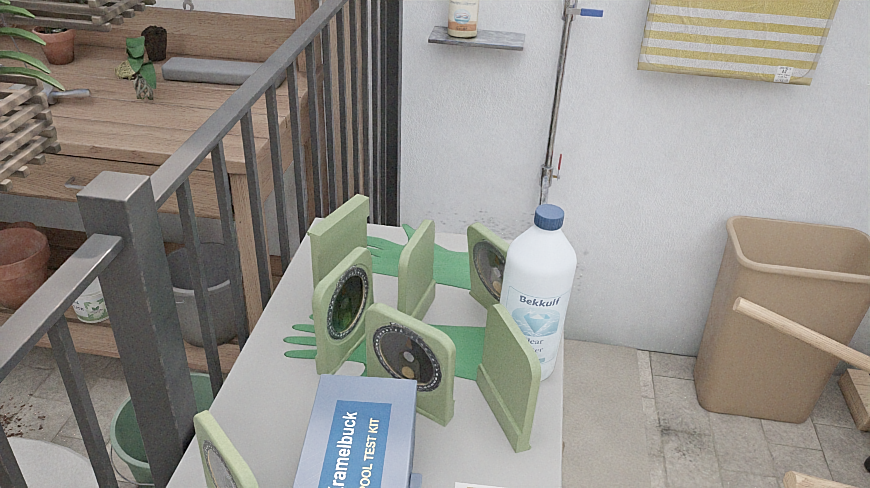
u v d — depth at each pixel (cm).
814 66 174.4
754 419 217.5
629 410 218.1
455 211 223.7
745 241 208.3
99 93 181.4
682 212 211.7
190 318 192.9
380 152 216.6
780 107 190.6
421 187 221.0
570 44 190.3
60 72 191.7
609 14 184.7
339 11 140.8
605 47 189.3
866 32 177.3
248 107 97.4
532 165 211.1
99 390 218.1
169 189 78.2
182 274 203.6
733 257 197.2
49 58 194.8
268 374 97.3
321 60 202.7
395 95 200.3
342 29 142.7
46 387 218.5
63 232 244.7
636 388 225.8
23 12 78.9
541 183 206.4
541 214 86.2
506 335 85.7
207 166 156.7
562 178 211.8
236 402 93.0
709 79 189.6
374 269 117.3
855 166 196.1
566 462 201.3
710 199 208.0
